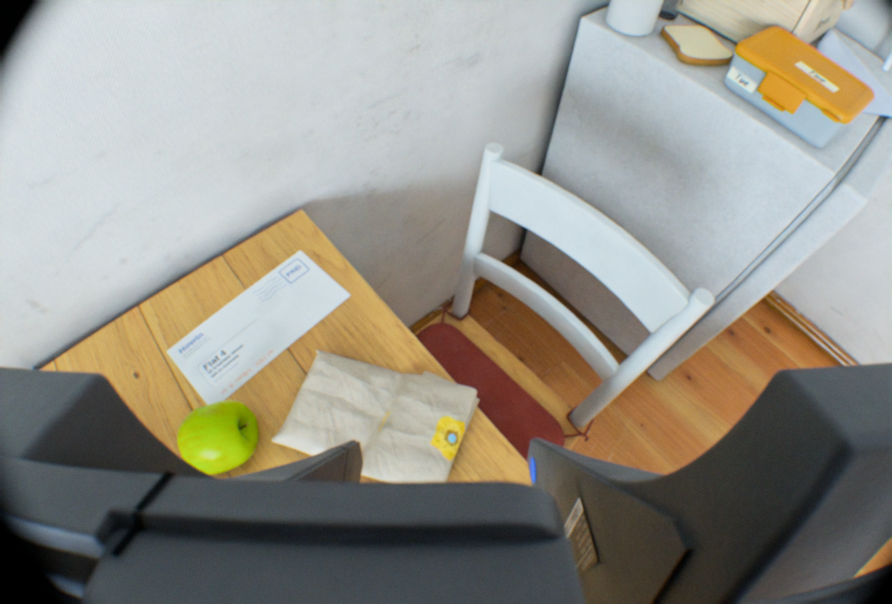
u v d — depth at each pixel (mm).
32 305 484
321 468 100
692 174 812
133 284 577
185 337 560
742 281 865
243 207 623
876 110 711
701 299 477
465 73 737
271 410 519
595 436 1240
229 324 571
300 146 617
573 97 927
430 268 1152
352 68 584
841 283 1233
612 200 1014
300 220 664
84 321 556
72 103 381
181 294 593
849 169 642
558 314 705
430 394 510
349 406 506
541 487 127
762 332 1426
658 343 550
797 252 728
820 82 610
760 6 705
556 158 1078
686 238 910
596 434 1243
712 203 813
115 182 468
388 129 710
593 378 1328
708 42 751
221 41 445
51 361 555
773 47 651
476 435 513
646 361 585
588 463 98
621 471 88
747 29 747
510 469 495
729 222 807
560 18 795
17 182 387
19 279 451
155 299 587
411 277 1116
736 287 883
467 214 1084
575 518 97
